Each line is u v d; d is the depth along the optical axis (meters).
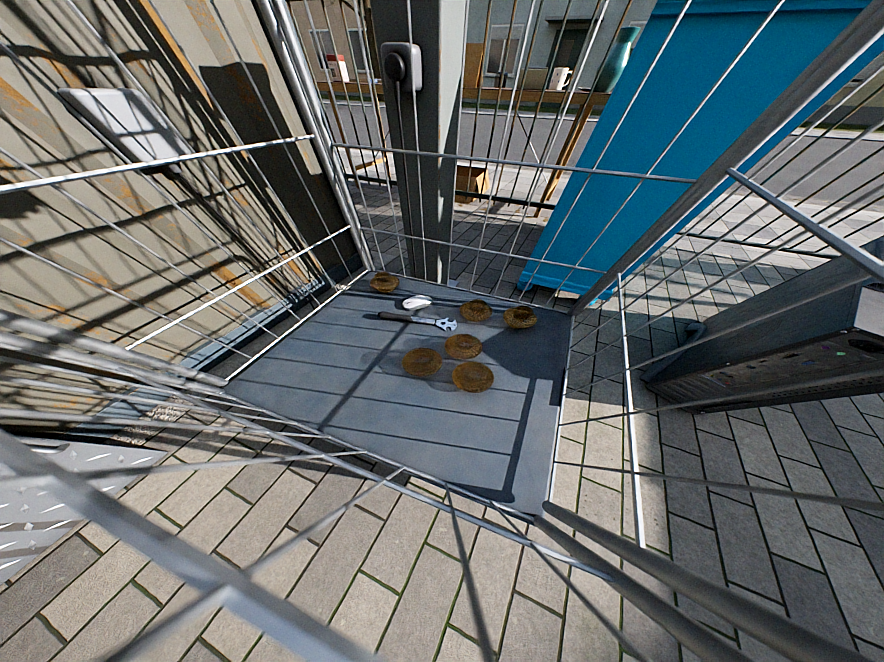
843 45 0.241
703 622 0.432
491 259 1.300
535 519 0.399
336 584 0.453
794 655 0.118
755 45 0.388
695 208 0.598
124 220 0.490
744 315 0.725
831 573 0.480
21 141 0.366
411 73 0.387
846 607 0.448
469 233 1.516
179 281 0.608
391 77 0.422
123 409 0.621
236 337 0.801
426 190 0.641
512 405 0.551
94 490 0.085
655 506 0.550
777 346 0.465
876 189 0.173
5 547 0.439
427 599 0.443
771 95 0.422
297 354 0.636
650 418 0.696
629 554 0.219
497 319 0.749
